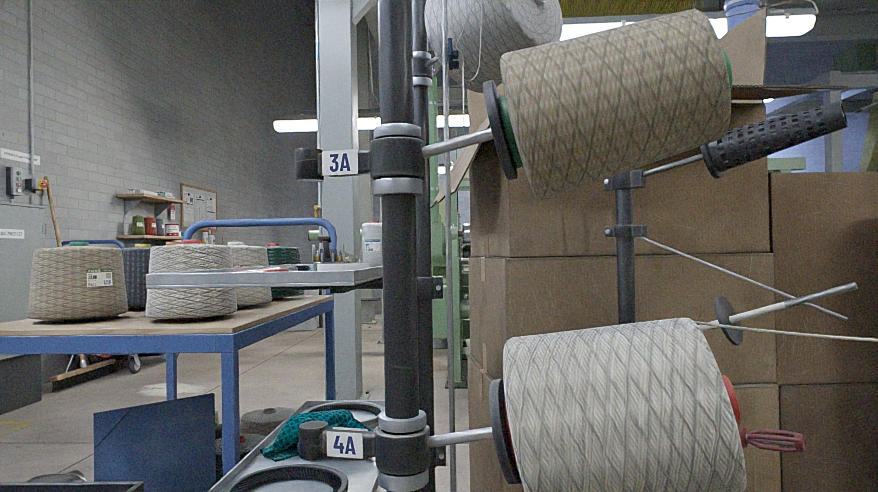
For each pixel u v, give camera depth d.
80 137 4.185
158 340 1.058
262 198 7.911
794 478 1.260
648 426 0.375
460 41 0.848
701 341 0.396
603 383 0.392
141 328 1.064
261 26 8.001
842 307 1.272
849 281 1.273
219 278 0.674
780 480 1.189
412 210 0.484
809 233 1.270
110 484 0.934
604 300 1.167
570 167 0.421
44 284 1.139
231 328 1.052
